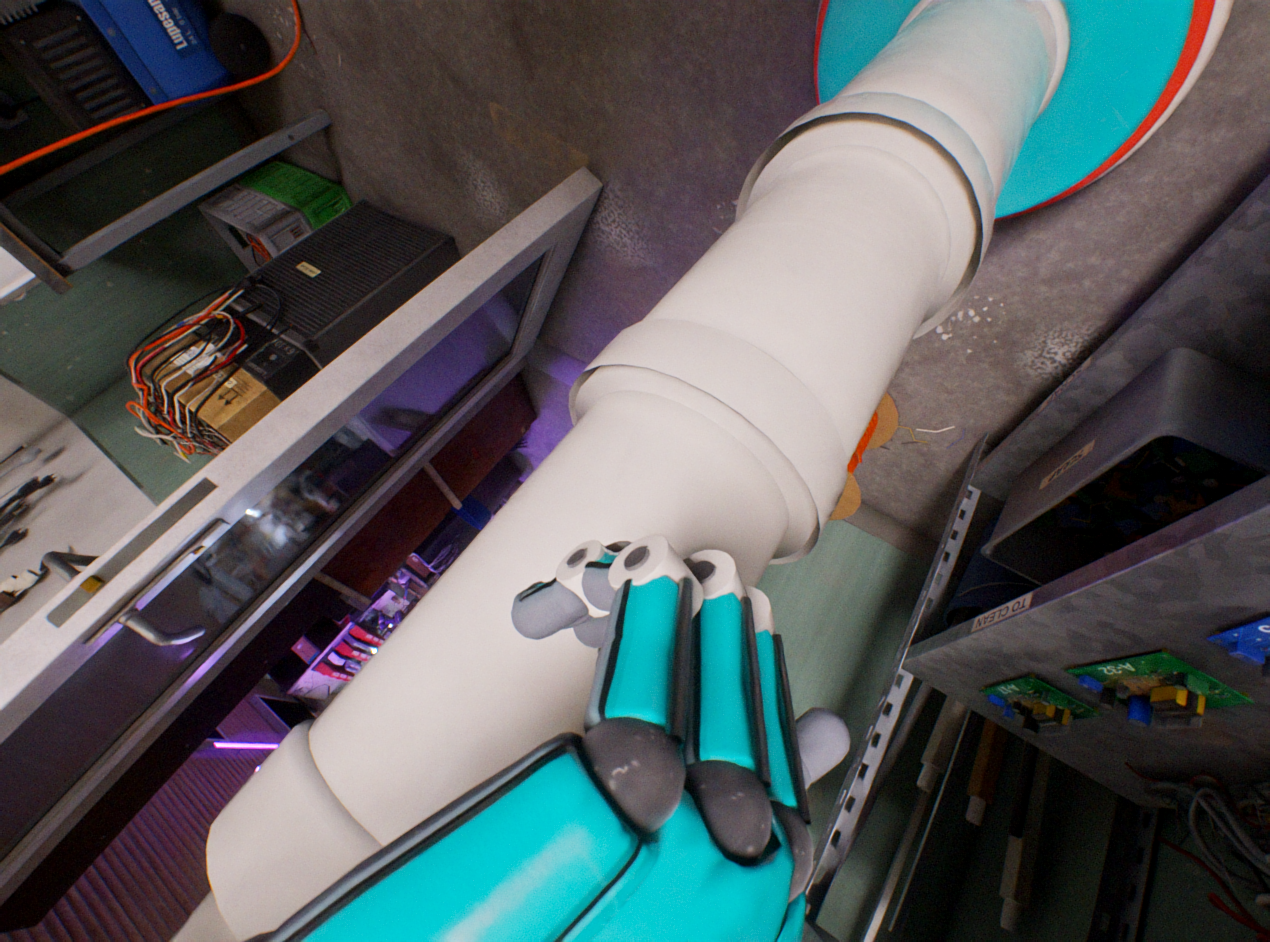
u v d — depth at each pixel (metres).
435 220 1.489
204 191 1.224
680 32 0.728
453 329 0.922
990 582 0.973
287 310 1.346
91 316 1.537
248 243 1.831
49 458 1.520
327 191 1.610
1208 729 0.457
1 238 0.940
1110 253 0.632
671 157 0.899
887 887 0.870
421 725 0.137
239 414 1.219
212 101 1.504
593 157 0.995
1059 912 0.697
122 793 1.319
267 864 0.118
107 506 1.423
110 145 1.355
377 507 1.544
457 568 0.176
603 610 0.068
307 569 1.417
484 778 0.132
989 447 0.976
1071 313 0.715
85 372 1.590
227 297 1.343
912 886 0.745
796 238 0.226
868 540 1.309
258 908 0.113
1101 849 0.691
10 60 1.005
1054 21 0.393
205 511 0.649
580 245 1.218
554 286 1.333
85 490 1.454
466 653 0.147
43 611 0.561
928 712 1.096
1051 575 0.779
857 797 0.687
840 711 1.104
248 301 1.372
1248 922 0.394
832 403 0.202
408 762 0.132
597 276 1.271
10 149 1.217
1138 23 0.382
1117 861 0.633
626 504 0.170
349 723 0.143
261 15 1.205
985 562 1.020
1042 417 0.742
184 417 1.234
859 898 0.931
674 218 1.000
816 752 0.087
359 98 1.250
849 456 0.227
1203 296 0.517
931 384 0.952
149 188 1.511
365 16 1.030
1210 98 0.475
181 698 1.245
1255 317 0.501
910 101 0.260
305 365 1.307
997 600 0.936
